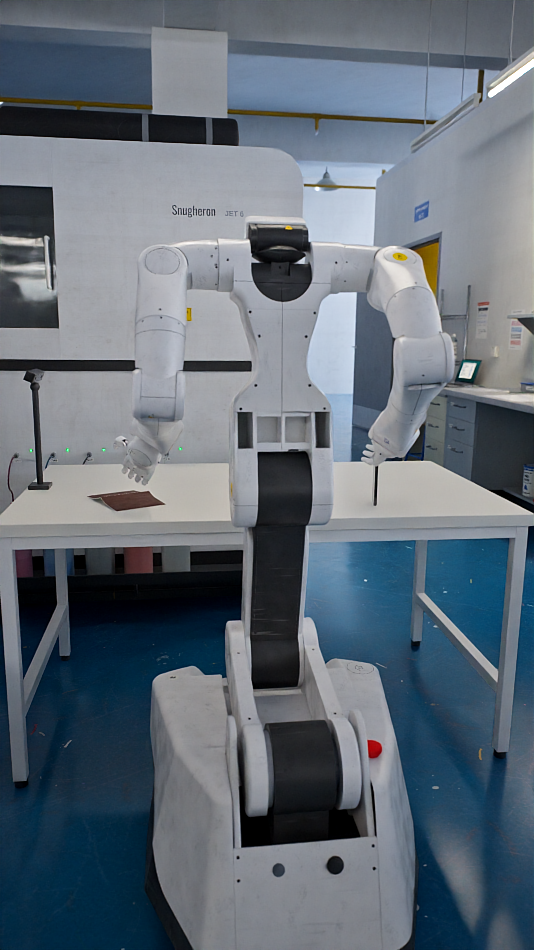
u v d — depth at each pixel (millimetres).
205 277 1368
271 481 1379
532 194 5070
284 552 1475
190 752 1352
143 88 8614
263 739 1245
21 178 2570
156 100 5620
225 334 2780
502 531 1846
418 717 2196
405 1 5859
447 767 1943
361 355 8887
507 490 4692
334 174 13120
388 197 8317
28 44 7332
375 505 1902
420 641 2742
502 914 1450
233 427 1383
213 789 1248
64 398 2758
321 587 3317
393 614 3005
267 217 1447
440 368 1213
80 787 1841
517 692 2357
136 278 2693
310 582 3382
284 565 1488
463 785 1866
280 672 1556
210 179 2658
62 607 2476
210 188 2664
